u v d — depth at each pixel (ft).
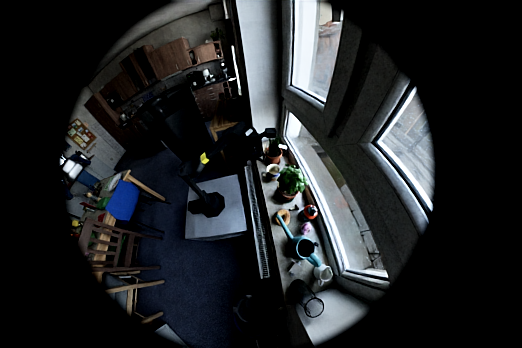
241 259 3.023
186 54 5.017
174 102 2.992
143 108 2.546
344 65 0.522
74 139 3.557
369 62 0.362
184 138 3.894
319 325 0.441
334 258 1.123
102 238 1.531
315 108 1.106
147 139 9.388
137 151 8.707
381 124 0.451
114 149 7.724
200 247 3.352
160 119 2.829
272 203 2.015
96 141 5.649
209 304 2.149
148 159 7.269
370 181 0.598
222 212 2.466
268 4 0.732
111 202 1.957
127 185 2.652
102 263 1.164
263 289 2.377
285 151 2.542
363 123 0.571
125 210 2.410
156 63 4.838
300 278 1.192
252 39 1.198
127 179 2.876
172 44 4.204
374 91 0.400
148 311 1.716
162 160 6.777
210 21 4.005
